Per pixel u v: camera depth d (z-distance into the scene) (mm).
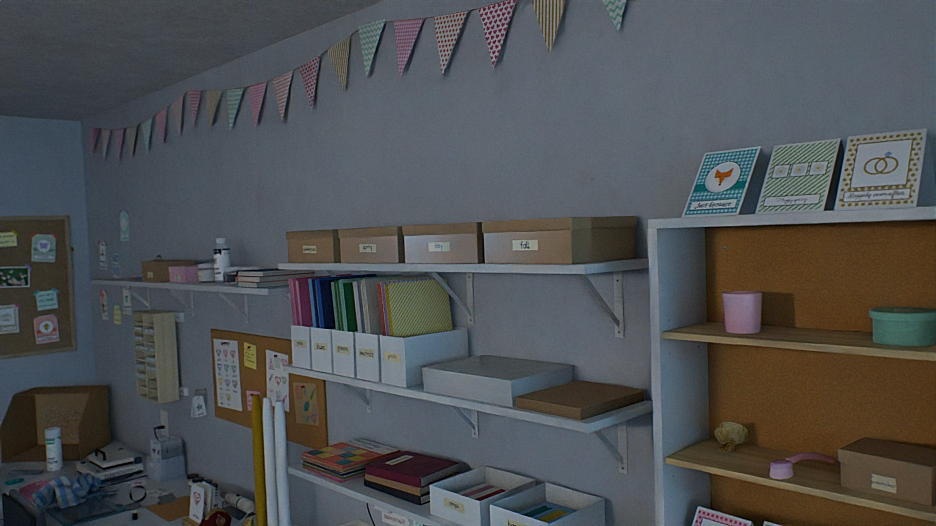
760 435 1425
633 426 1635
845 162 1169
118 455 3361
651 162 1566
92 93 3318
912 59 1214
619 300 1638
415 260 1773
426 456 2054
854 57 1275
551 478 1811
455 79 1969
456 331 1942
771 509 1418
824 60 1310
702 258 1477
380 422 2286
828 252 1318
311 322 2179
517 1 1802
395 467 1966
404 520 2229
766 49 1381
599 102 1650
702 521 1403
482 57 1895
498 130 1870
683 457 1373
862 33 1264
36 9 2128
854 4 1271
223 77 2872
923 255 1213
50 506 2954
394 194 2176
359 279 2044
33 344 3882
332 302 2105
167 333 3245
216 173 2958
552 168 1755
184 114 3132
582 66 1677
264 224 2715
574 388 1631
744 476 1272
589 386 1646
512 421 1893
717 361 1480
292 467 2215
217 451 3092
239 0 2114
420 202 2096
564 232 1451
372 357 1915
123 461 3300
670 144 1533
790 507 1392
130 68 2877
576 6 1680
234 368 2915
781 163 1261
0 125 3781
